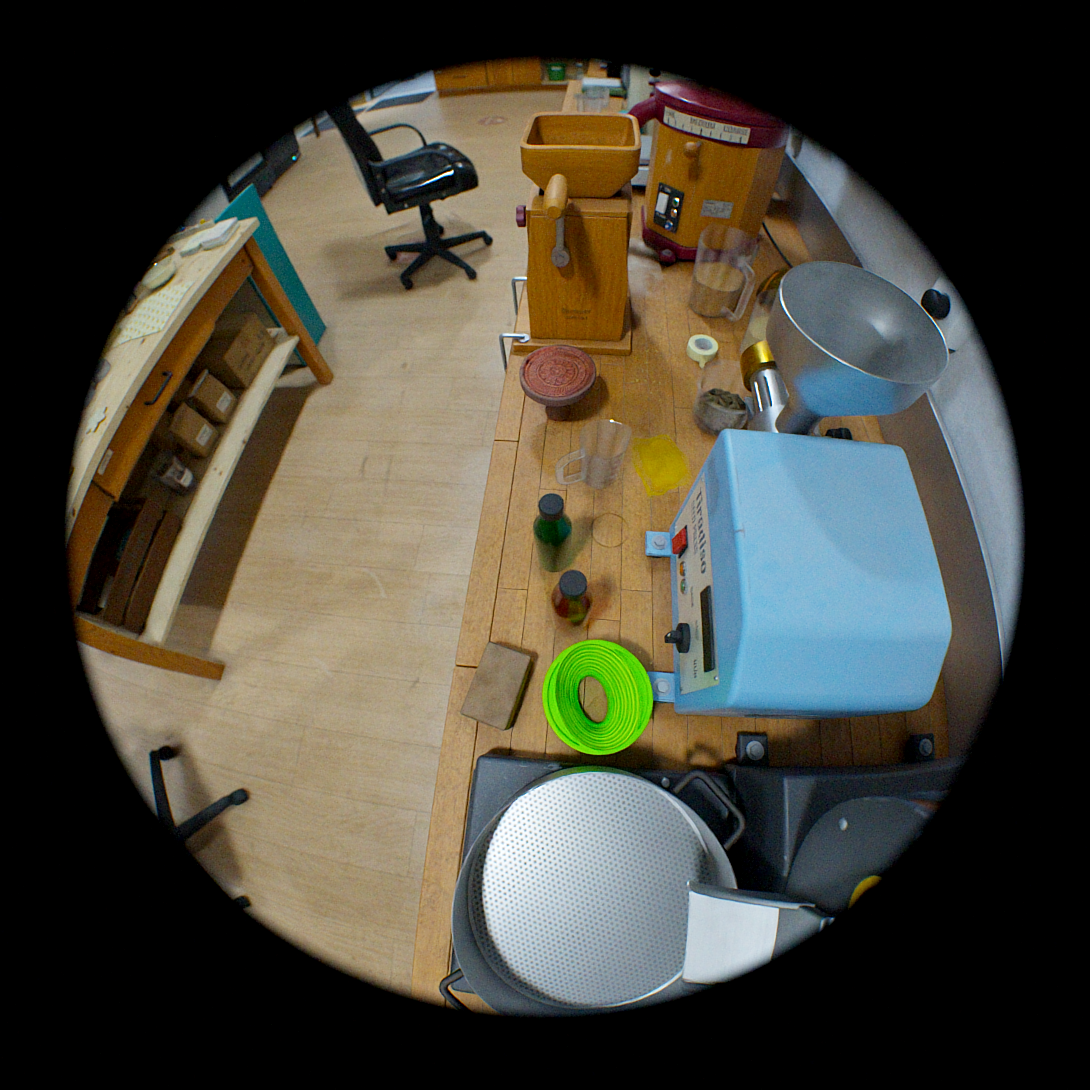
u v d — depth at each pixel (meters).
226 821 1.159
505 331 2.020
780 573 0.327
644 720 0.433
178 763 1.232
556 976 0.355
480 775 0.450
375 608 1.452
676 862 0.400
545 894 0.393
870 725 0.487
